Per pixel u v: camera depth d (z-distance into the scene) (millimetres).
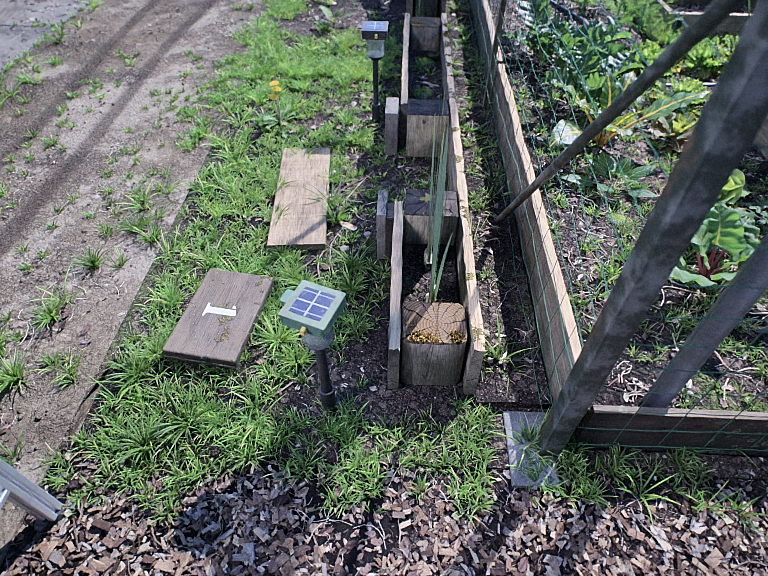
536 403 1194
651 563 992
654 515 1052
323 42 2697
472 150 1926
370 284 1492
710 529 1026
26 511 977
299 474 1102
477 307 1188
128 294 1463
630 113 1676
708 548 1003
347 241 1609
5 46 2637
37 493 962
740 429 1061
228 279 1428
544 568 985
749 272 790
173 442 1147
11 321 1393
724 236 1279
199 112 2179
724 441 1102
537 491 1085
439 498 1076
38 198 1773
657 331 1248
